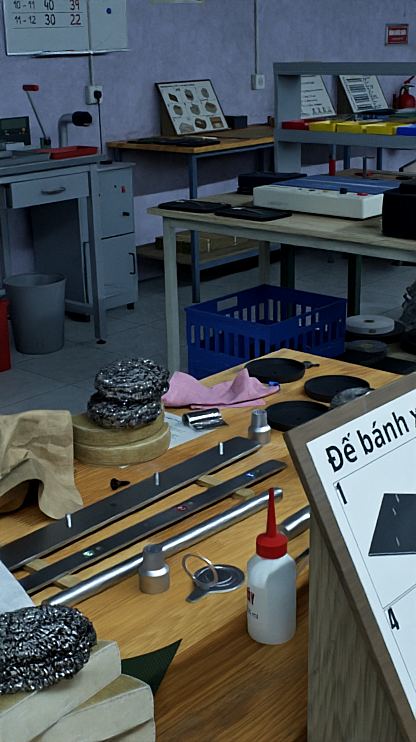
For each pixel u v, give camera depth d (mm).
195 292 5209
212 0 5721
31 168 4038
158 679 848
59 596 962
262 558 892
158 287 5578
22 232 5056
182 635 924
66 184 4229
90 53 5128
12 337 4711
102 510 1145
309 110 6349
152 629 935
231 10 5852
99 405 1275
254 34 6041
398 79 7284
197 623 942
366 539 649
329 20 6551
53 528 1106
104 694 708
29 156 4052
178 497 1201
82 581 988
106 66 5242
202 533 1088
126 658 892
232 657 890
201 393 1508
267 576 884
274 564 888
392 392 710
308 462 634
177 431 1401
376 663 628
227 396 1523
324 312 3339
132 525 1135
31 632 677
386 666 630
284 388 1561
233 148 5195
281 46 6247
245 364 1637
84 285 4850
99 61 5201
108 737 703
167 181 5745
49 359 4372
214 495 1177
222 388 1552
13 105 4862
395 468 688
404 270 5824
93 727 695
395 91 7287
